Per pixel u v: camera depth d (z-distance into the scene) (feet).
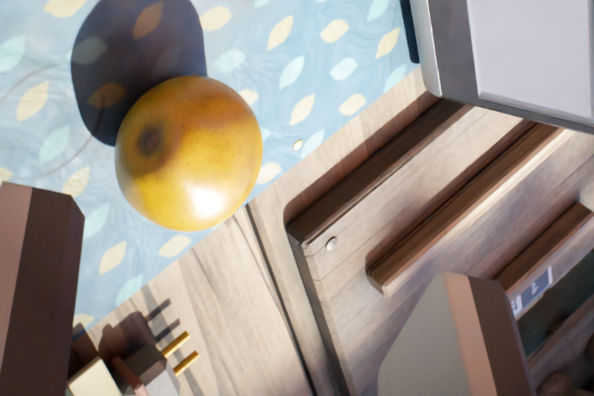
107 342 2.065
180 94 1.745
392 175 2.292
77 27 1.712
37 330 0.386
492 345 0.450
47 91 1.728
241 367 2.363
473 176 2.490
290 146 2.150
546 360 8.102
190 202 1.730
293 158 2.171
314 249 2.234
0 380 0.366
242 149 1.759
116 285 2.013
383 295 2.378
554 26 2.004
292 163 2.176
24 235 0.417
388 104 2.289
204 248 2.122
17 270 0.403
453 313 0.458
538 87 2.124
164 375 2.073
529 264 2.752
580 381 8.663
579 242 2.963
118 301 2.034
